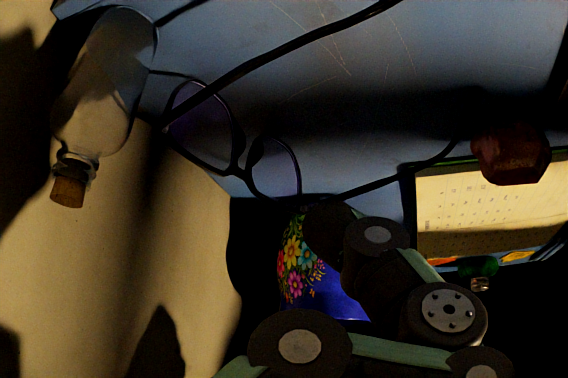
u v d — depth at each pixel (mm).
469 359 69
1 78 133
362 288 121
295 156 300
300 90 224
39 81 160
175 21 176
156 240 257
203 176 334
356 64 200
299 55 197
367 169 313
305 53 195
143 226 244
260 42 189
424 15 163
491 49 175
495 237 437
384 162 301
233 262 380
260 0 163
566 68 165
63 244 173
